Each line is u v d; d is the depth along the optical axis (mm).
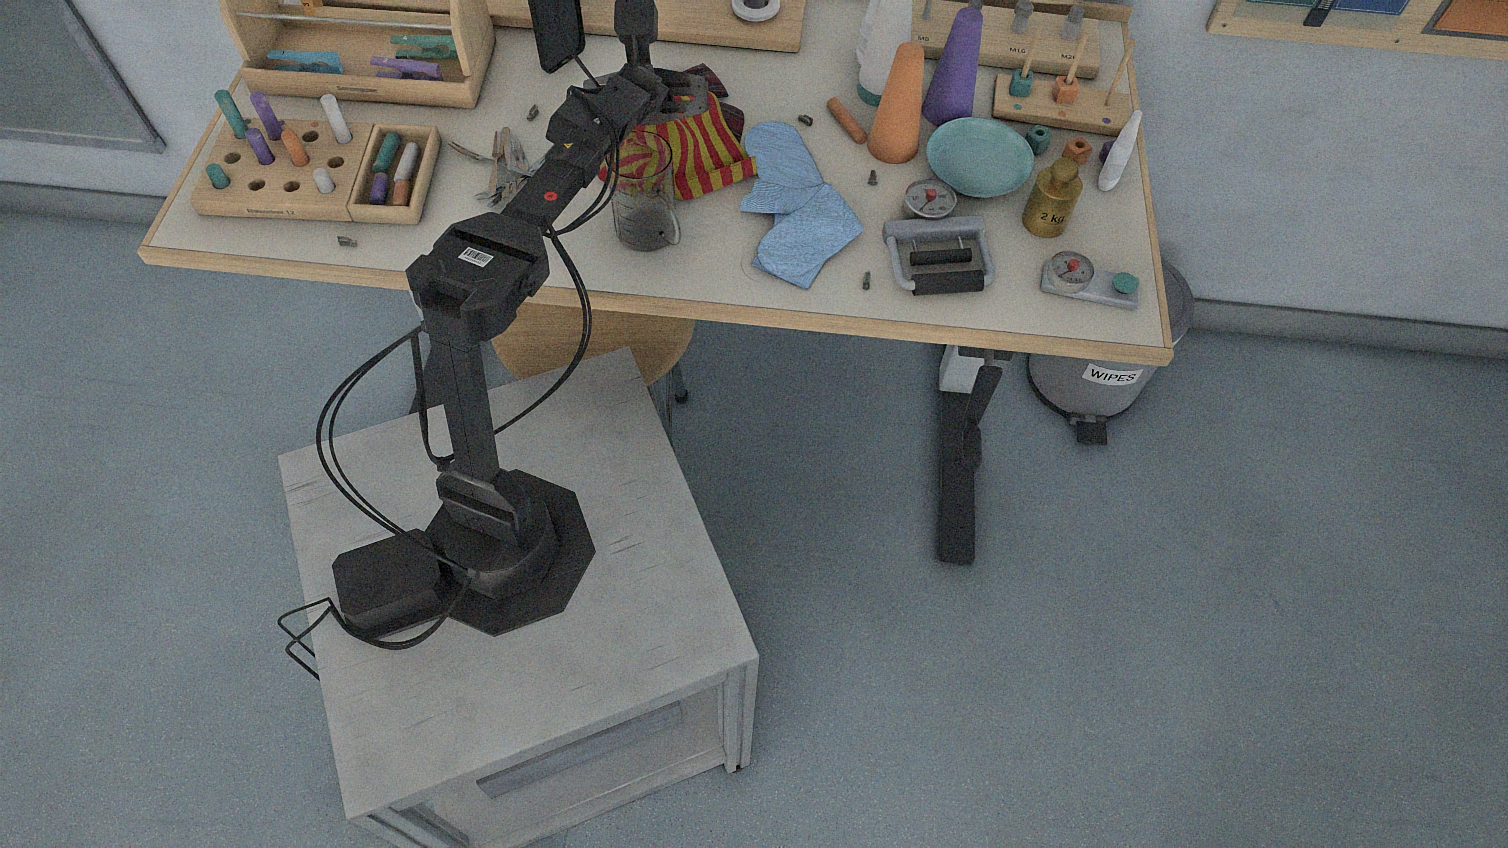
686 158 1319
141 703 1707
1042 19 1492
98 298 2150
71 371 2052
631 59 1172
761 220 1305
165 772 1650
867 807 1651
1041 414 2060
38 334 2098
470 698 1133
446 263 909
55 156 2115
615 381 1362
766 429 2024
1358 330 2134
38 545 1852
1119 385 1926
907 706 1740
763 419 2036
